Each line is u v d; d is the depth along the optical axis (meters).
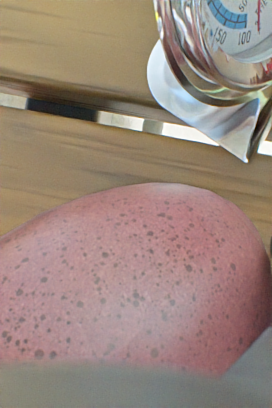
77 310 0.140
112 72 0.202
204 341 0.144
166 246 0.148
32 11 0.204
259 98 0.188
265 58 0.180
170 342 0.141
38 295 0.142
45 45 0.203
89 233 0.149
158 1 0.155
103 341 0.138
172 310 0.143
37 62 0.203
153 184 0.164
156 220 0.151
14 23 0.204
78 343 0.138
